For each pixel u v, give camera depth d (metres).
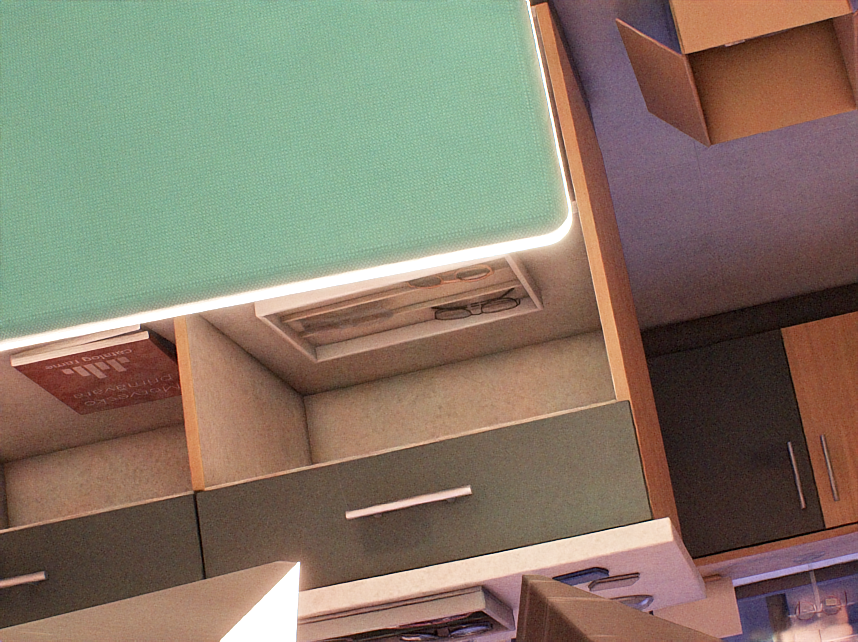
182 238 0.922
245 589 0.108
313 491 2.013
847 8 2.140
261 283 0.917
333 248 0.913
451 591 1.948
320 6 0.940
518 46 0.925
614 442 1.940
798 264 3.652
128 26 0.949
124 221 0.927
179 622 0.095
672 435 3.787
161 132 0.935
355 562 1.973
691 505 3.728
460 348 2.538
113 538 2.059
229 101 0.935
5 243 0.932
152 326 2.221
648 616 0.107
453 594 1.946
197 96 0.937
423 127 0.921
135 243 0.924
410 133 0.921
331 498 2.004
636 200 3.128
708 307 3.850
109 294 0.921
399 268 0.920
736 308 3.893
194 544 2.030
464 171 0.914
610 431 1.945
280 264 0.915
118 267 0.923
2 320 0.924
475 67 0.924
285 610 0.116
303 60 0.935
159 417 2.633
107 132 0.938
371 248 0.912
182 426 2.688
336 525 1.993
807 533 3.655
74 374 2.291
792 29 2.517
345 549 1.981
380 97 0.926
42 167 0.938
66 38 0.952
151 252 0.923
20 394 2.408
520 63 0.923
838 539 3.664
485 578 1.909
